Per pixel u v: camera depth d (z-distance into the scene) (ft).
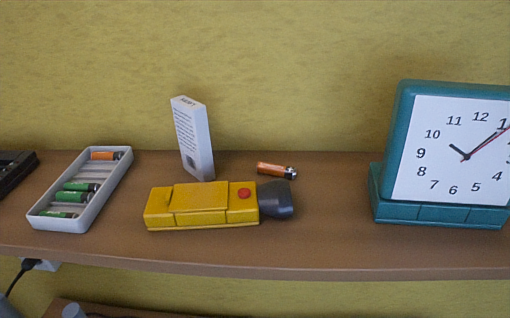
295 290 2.076
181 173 1.340
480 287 1.930
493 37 1.075
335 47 1.173
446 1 1.028
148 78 1.315
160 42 1.222
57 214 1.059
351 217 1.072
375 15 1.089
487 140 0.794
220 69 1.268
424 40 1.116
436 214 0.969
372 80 1.231
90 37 1.227
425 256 0.906
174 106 1.181
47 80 1.355
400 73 1.201
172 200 1.056
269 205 1.035
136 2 1.137
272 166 1.271
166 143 1.496
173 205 1.035
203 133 1.158
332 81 1.252
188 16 1.156
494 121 0.761
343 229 1.028
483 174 0.854
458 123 0.786
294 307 2.202
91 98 1.392
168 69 1.285
